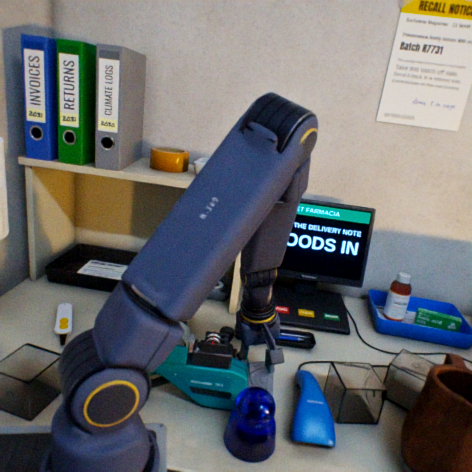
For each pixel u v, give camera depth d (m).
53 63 0.919
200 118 1.123
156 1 1.046
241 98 1.094
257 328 0.704
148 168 1.022
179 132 1.142
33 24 1.015
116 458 0.411
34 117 0.932
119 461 0.415
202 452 0.631
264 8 1.021
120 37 1.083
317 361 0.886
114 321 0.406
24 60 0.895
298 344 0.921
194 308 0.420
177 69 1.091
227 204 0.408
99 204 1.219
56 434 0.416
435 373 0.606
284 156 0.408
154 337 0.391
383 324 1.022
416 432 0.603
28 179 0.992
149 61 1.093
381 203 1.136
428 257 1.167
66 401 0.385
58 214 1.142
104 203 1.216
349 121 1.079
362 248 1.062
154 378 0.727
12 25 0.941
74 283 1.068
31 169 0.984
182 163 1.015
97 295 1.047
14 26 0.948
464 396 0.641
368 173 1.115
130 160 1.034
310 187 1.146
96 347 0.412
